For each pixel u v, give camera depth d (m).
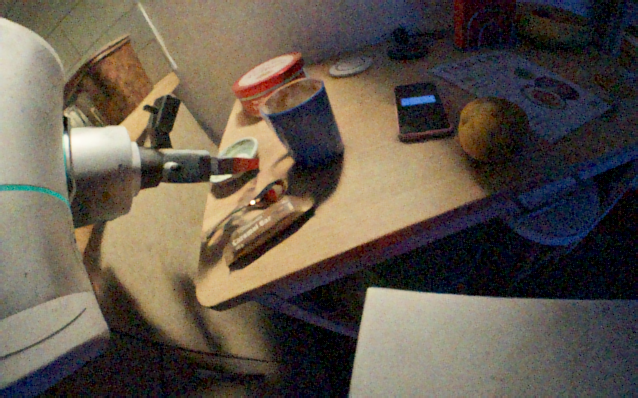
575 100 0.331
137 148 0.148
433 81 0.384
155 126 0.164
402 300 0.130
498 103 0.220
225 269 0.234
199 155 0.189
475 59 0.417
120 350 0.154
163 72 0.326
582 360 0.104
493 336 0.117
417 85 0.362
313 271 0.240
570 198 0.324
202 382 0.272
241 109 0.431
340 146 0.297
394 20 0.497
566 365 0.105
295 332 0.667
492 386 0.105
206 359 0.304
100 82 0.155
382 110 0.347
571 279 0.930
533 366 0.107
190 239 0.372
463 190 0.257
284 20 0.397
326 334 0.909
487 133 0.222
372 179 0.276
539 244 0.627
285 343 0.585
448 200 0.252
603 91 0.359
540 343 0.112
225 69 0.421
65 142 0.065
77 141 0.077
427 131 0.296
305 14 0.407
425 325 0.123
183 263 0.335
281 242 0.245
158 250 0.281
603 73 0.402
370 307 0.130
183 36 0.298
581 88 0.353
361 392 0.108
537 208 0.316
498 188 0.255
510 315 0.121
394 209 0.252
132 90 0.230
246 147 0.327
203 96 0.440
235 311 0.440
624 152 0.296
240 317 0.449
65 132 0.065
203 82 0.413
